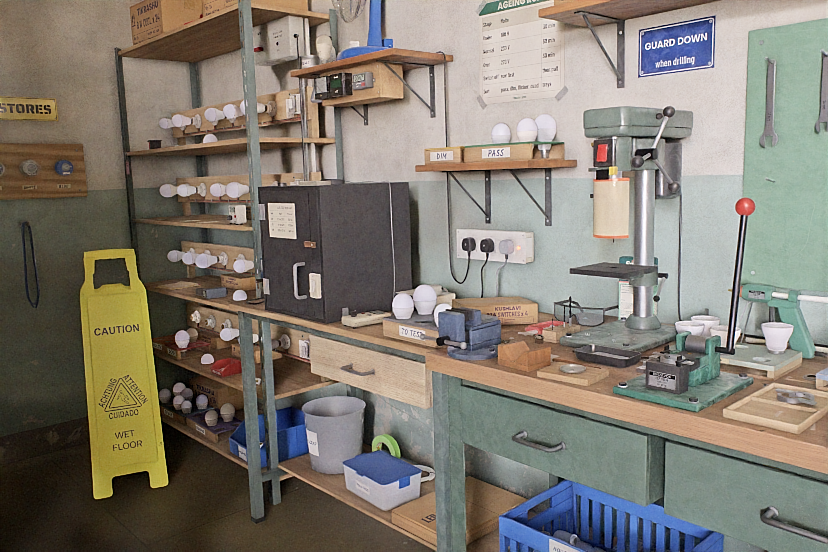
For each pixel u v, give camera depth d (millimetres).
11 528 2575
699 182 1745
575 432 1368
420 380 1790
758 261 1651
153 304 3564
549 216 2085
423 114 2431
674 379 1220
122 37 3356
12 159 3073
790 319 1479
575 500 1871
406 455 2718
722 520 1167
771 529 1109
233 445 2928
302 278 2134
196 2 3173
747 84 1623
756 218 1643
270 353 2627
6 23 3030
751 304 1560
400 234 2234
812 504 1060
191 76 3575
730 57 1655
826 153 1520
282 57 2661
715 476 1167
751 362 1349
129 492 2844
